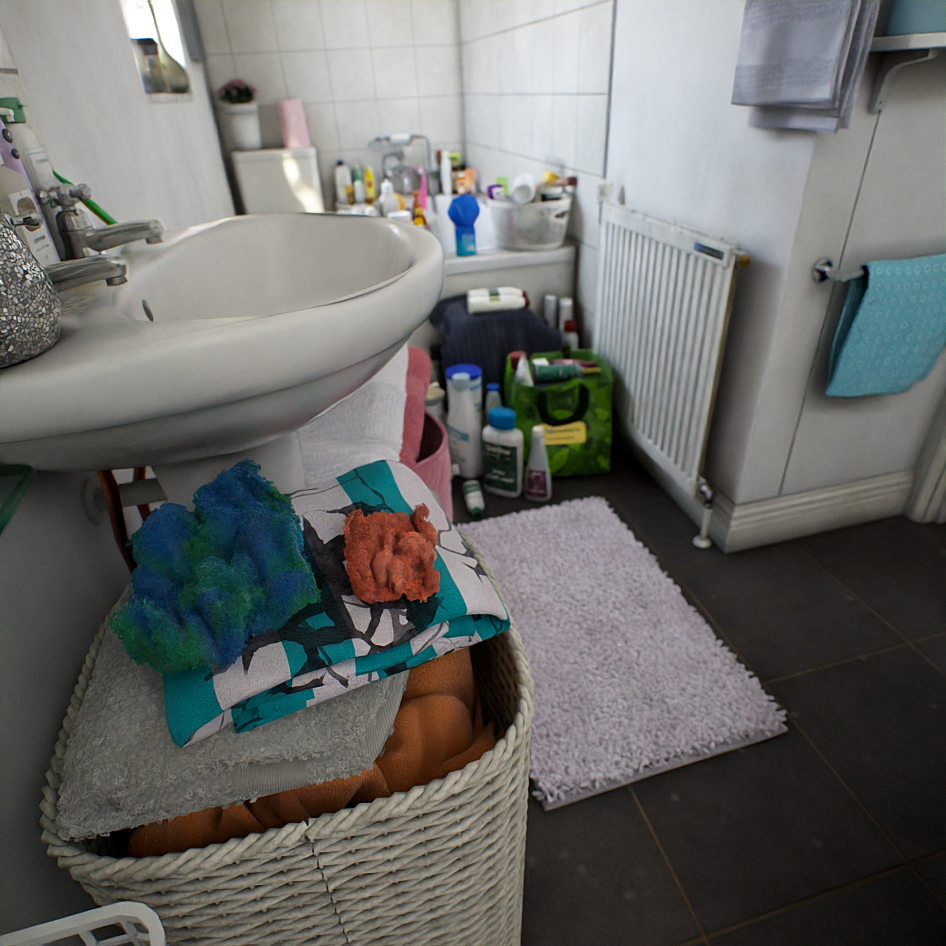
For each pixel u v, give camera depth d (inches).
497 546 59.86
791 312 47.01
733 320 52.09
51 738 24.03
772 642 49.05
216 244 34.05
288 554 19.90
